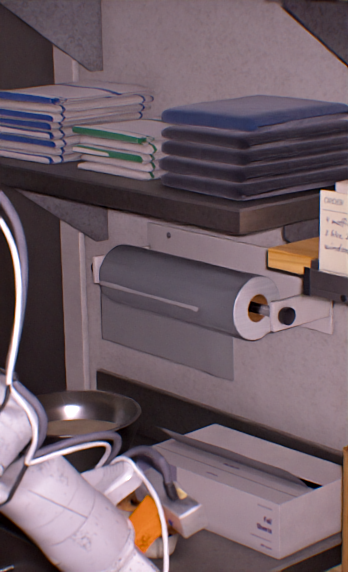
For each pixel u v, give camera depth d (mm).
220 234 2179
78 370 2507
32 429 1163
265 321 2006
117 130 1930
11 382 1115
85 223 2355
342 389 2040
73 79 2368
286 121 1769
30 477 1190
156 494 1246
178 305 2050
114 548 1231
